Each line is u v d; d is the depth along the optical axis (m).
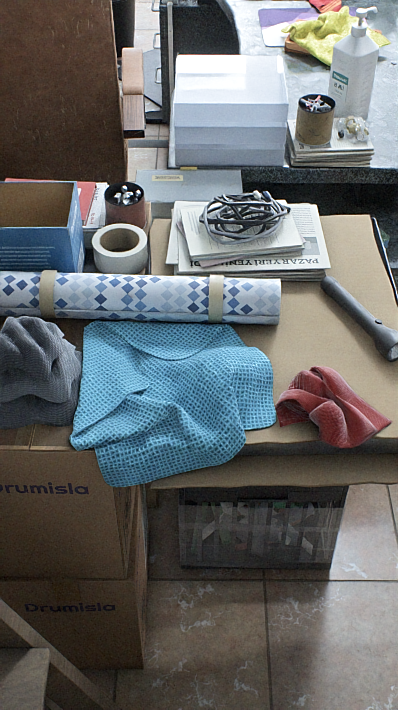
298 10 2.461
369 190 2.035
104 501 1.325
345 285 1.499
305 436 1.250
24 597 1.543
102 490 1.303
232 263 1.490
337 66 1.903
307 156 1.834
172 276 1.408
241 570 1.950
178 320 1.404
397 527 2.035
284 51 2.277
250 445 1.243
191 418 1.265
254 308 1.379
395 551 1.987
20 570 1.492
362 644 1.822
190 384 1.278
